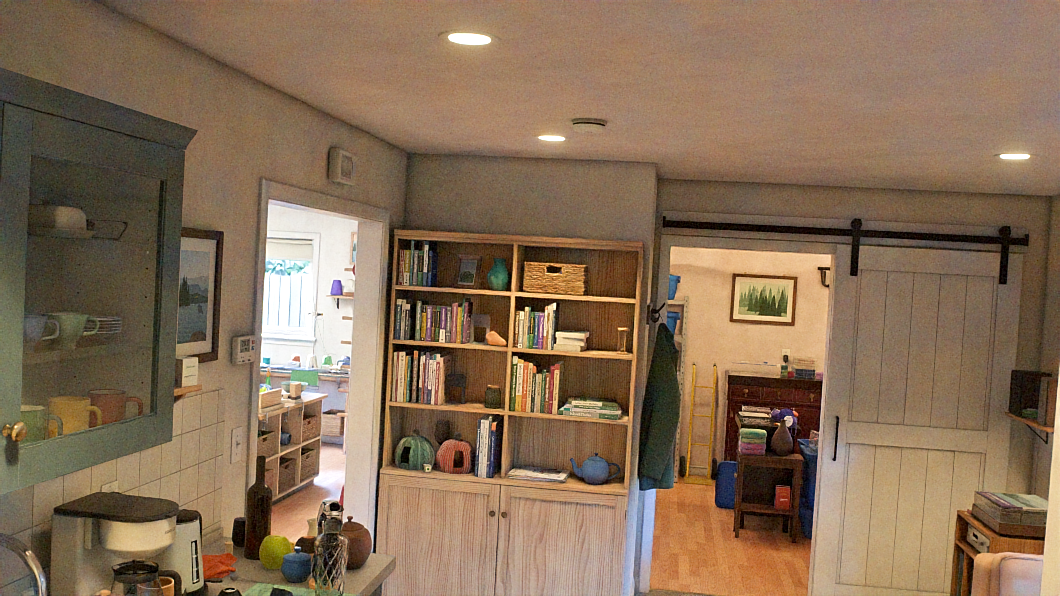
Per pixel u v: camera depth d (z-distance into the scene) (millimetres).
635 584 5394
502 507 4461
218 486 2935
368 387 4494
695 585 5560
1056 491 333
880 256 5107
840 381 5153
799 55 2331
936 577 5104
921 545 5114
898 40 2132
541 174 4718
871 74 2483
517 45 2404
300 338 9338
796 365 8318
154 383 1988
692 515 7249
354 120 3812
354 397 4506
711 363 8768
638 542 5399
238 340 2984
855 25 2035
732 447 8325
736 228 5237
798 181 5067
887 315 5119
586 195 4685
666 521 7025
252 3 2134
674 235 5319
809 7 1927
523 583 4459
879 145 3667
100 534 2063
